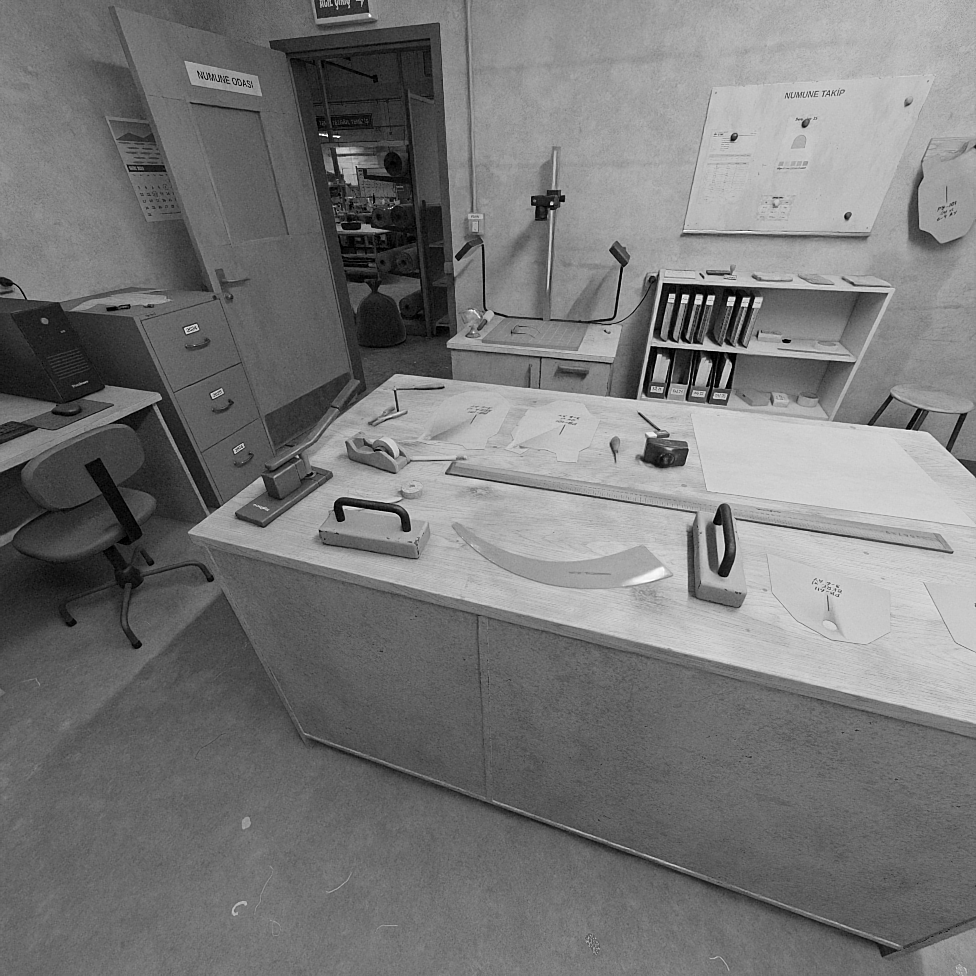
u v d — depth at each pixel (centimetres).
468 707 94.1
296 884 112.1
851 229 210.6
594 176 229.7
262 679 158.2
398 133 1597.1
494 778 110.4
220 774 133.1
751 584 75.4
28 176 188.8
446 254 272.3
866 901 89.4
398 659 91.7
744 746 73.3
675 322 237.0
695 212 224.7
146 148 229.9
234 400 236.1
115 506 149.0
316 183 281.4
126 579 176.1
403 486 97.1
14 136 182.8
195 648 169.0
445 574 78.0
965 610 70.3
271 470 92.8
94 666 163.2
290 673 112.1
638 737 81.2
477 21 210.0
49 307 167.0
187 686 156.4
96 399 181.8
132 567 178.1
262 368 267.3
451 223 262.7
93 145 208.6
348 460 109.9
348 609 86.6
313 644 99.4
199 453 221.1
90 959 101.7
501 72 217.7
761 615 70.1
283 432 292.6
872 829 75.4
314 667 105.9
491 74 219.3
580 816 107.7
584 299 264.1
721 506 78.7
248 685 156.4
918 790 66.6
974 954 100.8
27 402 180.1
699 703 70.6
